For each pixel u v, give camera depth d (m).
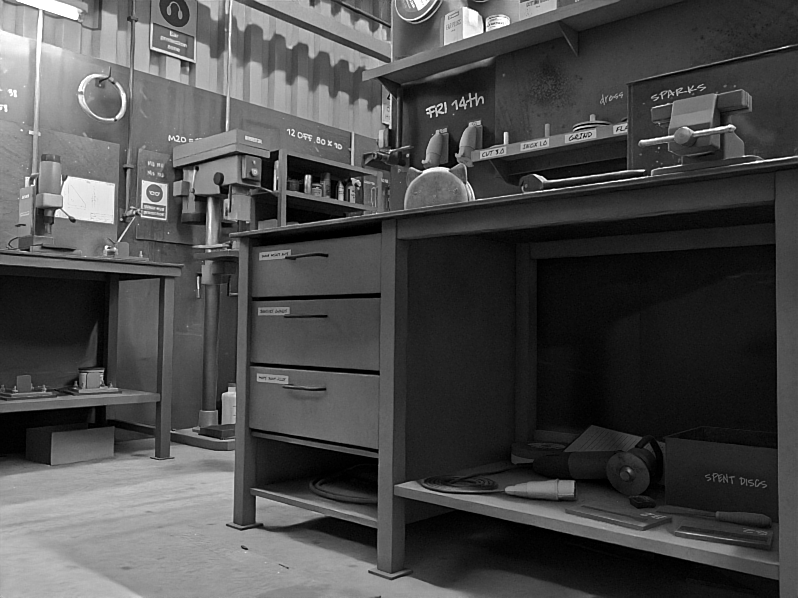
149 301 3.961
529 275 2.277
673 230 1.971
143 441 3.833
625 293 2.136
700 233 1.928
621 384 2.133
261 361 2.189
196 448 3.634
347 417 1.928
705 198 1.313
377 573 1.791
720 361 1.947
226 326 4.325
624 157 2.156
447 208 1.665
